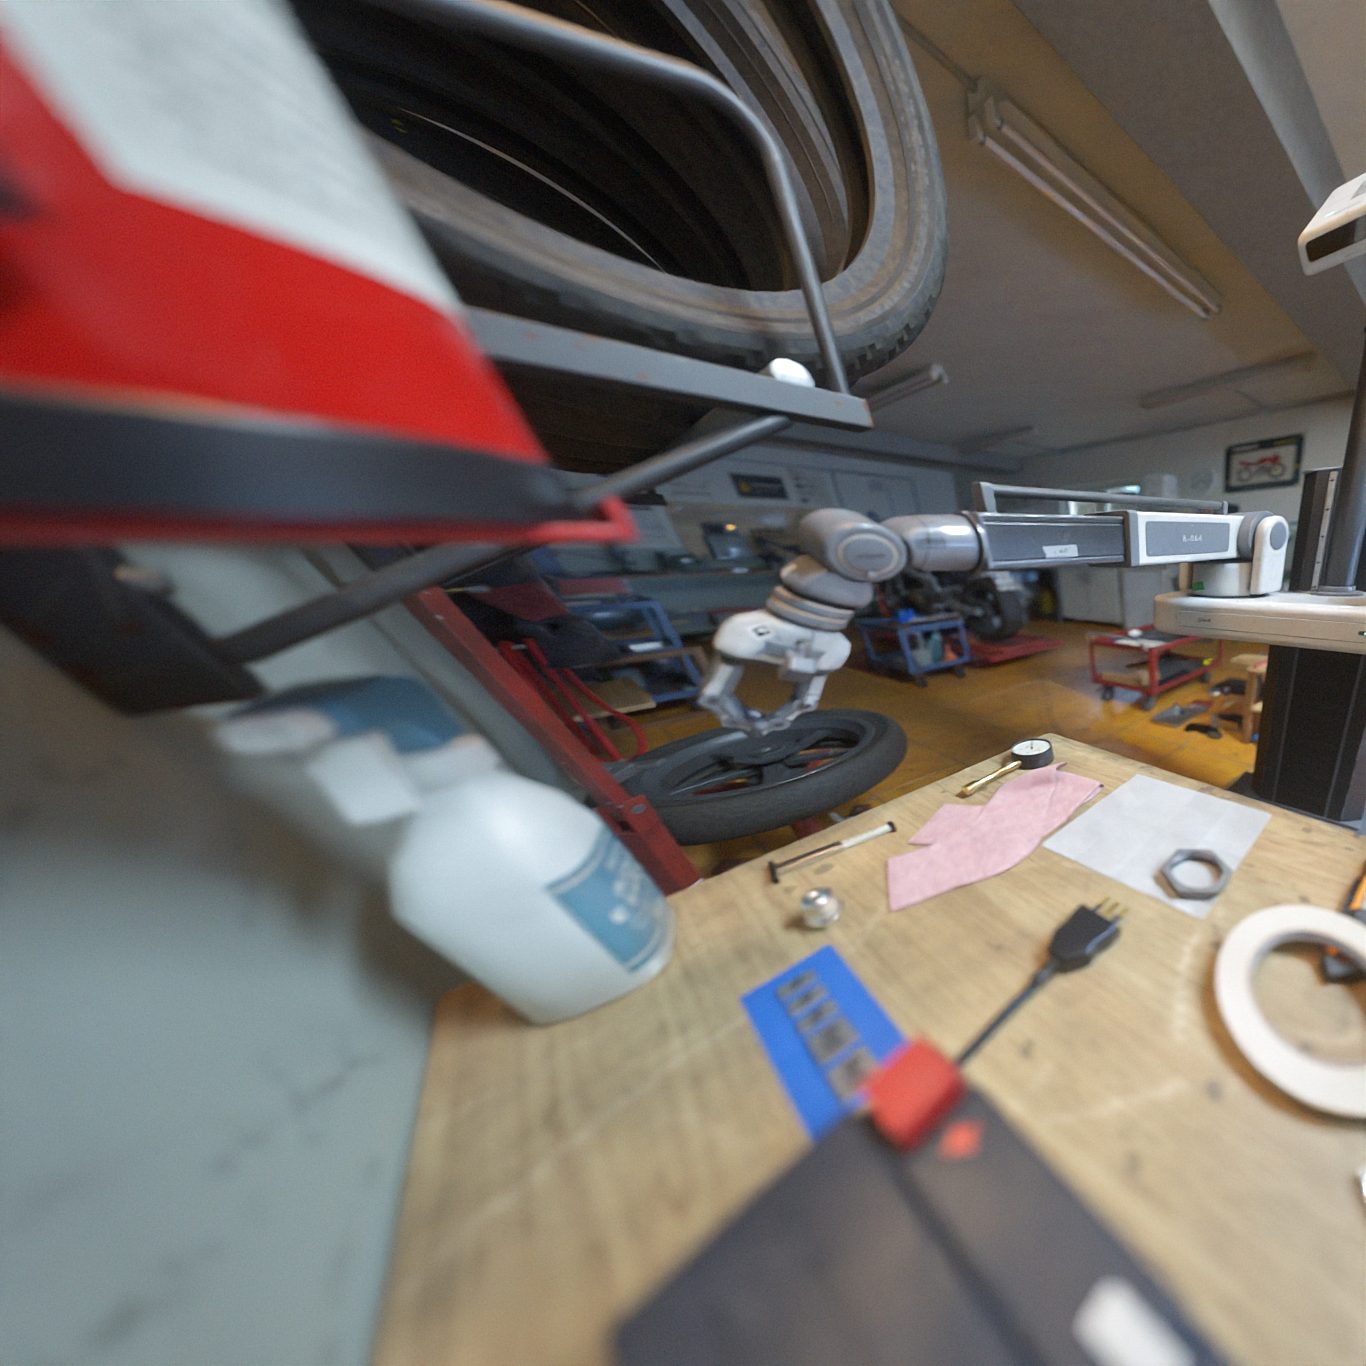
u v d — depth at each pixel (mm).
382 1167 192
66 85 92
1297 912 295
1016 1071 229
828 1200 127
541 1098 221
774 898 347
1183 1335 105
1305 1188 185
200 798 219
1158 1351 102
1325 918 289
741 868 381
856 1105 215
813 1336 105
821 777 919
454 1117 214
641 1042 246
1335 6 915
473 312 247
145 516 162
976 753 1892
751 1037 247
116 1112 136
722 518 4431
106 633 200
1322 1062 217
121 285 98
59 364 95
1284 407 3451
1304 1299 158
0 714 169
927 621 2862
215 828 217
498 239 285
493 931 223
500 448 157
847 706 2501
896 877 363
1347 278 1586
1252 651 3656
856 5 386
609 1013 261
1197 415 3724
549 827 244
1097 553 516
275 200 114
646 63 273
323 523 134
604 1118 213
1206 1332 110
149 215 100
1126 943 302
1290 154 1085
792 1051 239
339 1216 169
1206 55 860
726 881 366
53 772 173
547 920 235
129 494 102
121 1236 123
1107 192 1320
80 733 189
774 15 398
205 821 214
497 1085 227
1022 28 945
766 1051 239
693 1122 210
